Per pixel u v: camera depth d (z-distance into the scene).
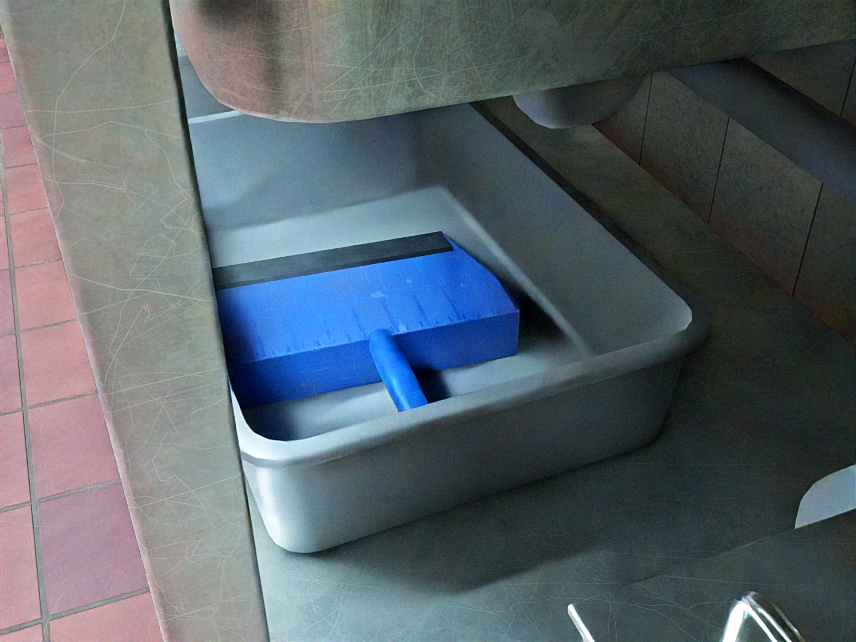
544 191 0.897
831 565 0.426
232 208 1.034
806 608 0.408
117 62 0.237
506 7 0.406
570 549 0.699
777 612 0.360
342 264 0.969
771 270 1.045
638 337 0.799
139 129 0.248
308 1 0.377
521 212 0.946
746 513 0.727
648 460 0.770
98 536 0.967
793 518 0.723
